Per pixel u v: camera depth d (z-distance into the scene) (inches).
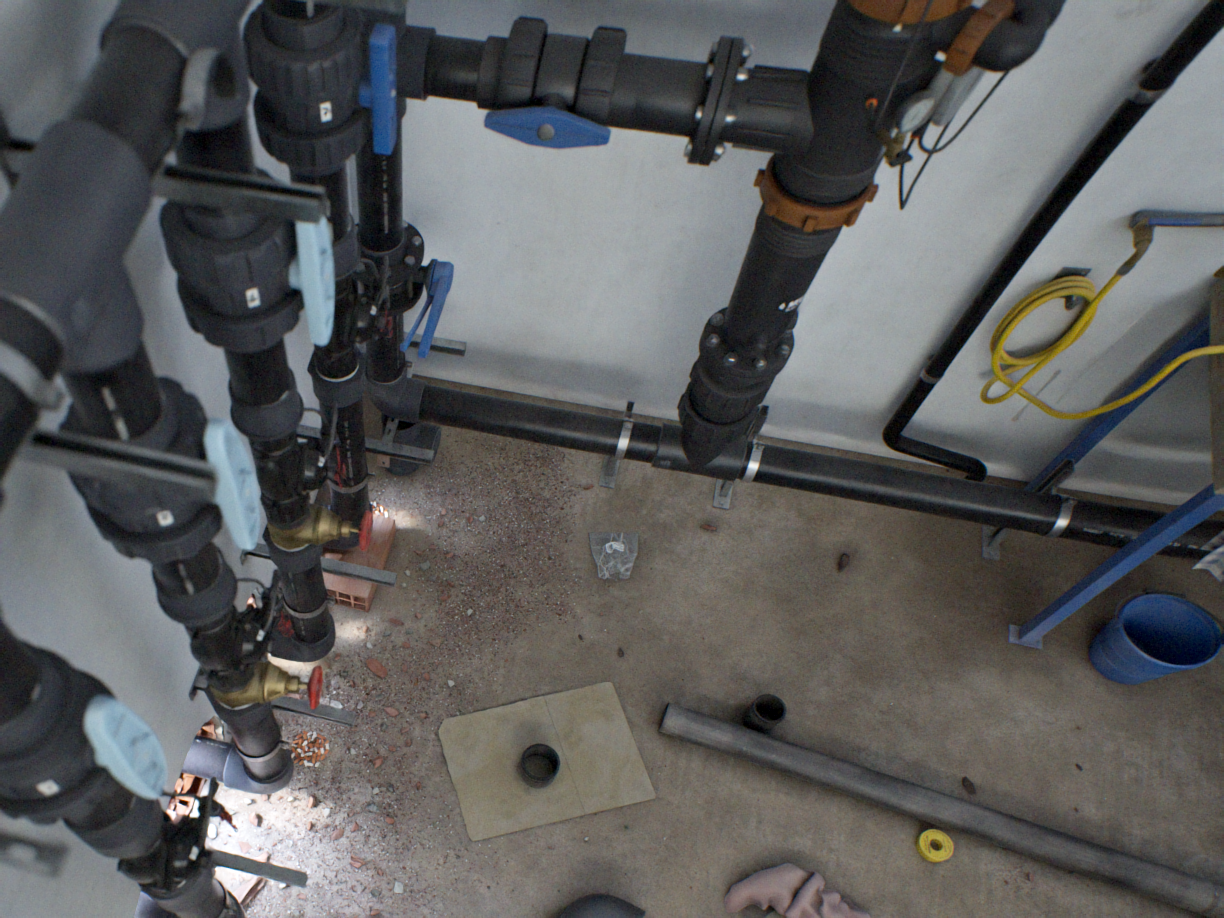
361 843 110.22
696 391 103.48
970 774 110.94
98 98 42.70
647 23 89.54
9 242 38.80
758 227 86.08
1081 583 107.06
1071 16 82.81
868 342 113.84
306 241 57.98
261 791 103.64
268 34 64.13
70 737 46.41
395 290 102.06
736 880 107.00
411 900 107.35
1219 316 95.90
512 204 109.85
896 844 108.00
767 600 121.03
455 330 128.86
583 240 111.56
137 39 44.27
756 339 93.97
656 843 108.98
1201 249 96.51
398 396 117.61
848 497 112.18
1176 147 89.56
